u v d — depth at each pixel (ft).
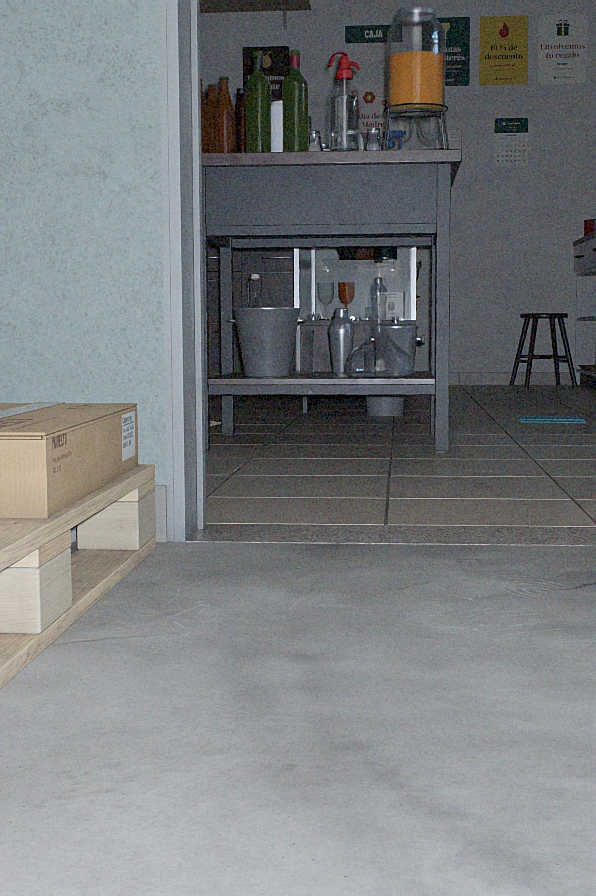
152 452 6.963
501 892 2.644
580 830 2.967
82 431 5.409
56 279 6.910
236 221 11.822
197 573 6.088
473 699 4.012
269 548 6.766
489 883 2.687
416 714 3.859
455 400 20.139
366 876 2.724
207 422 12.004
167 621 5.097
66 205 6.863
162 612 5.258
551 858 2.811
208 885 2.684
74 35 6.765
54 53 6.784
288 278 23.768
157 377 6.917
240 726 3.752
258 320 12.167
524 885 2.677
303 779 3.310
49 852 2.857
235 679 4.253
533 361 25.420
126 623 5.065
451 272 25.379
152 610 5.296
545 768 3.383
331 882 2.695
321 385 11.889
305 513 8.027
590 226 24.304
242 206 11.803
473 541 6.953
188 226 7.064
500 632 4.887
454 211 25.250
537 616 5.153
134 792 3.223
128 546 6.321
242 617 5.160
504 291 25.327
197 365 7.298
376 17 24.993
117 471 6.134
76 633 4.904
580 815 3.057
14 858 2.825
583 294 25.131
